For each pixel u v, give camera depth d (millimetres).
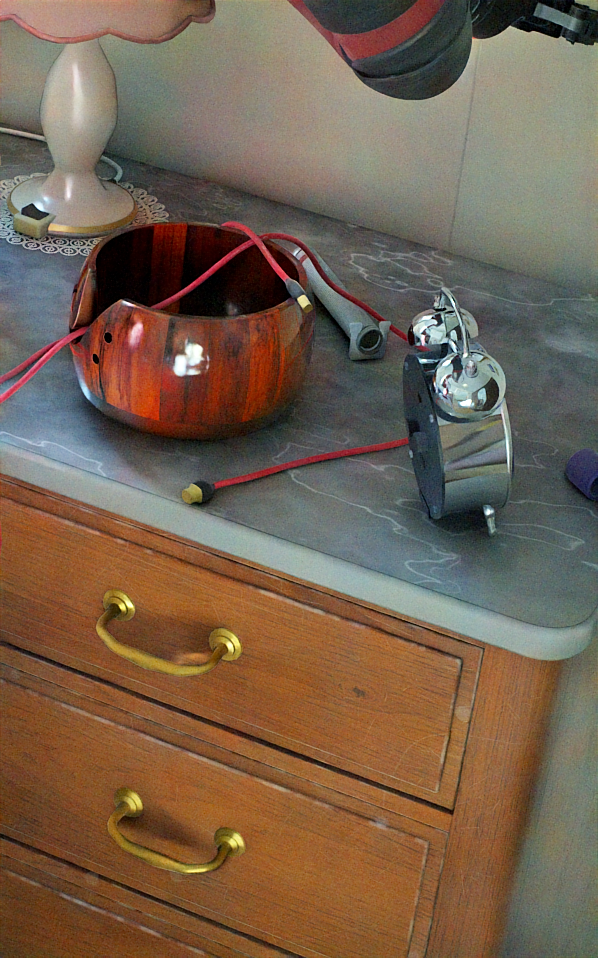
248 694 1596
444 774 1558
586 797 1767
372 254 1897
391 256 1898
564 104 1836
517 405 1699
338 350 1743
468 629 1469
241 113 1968
